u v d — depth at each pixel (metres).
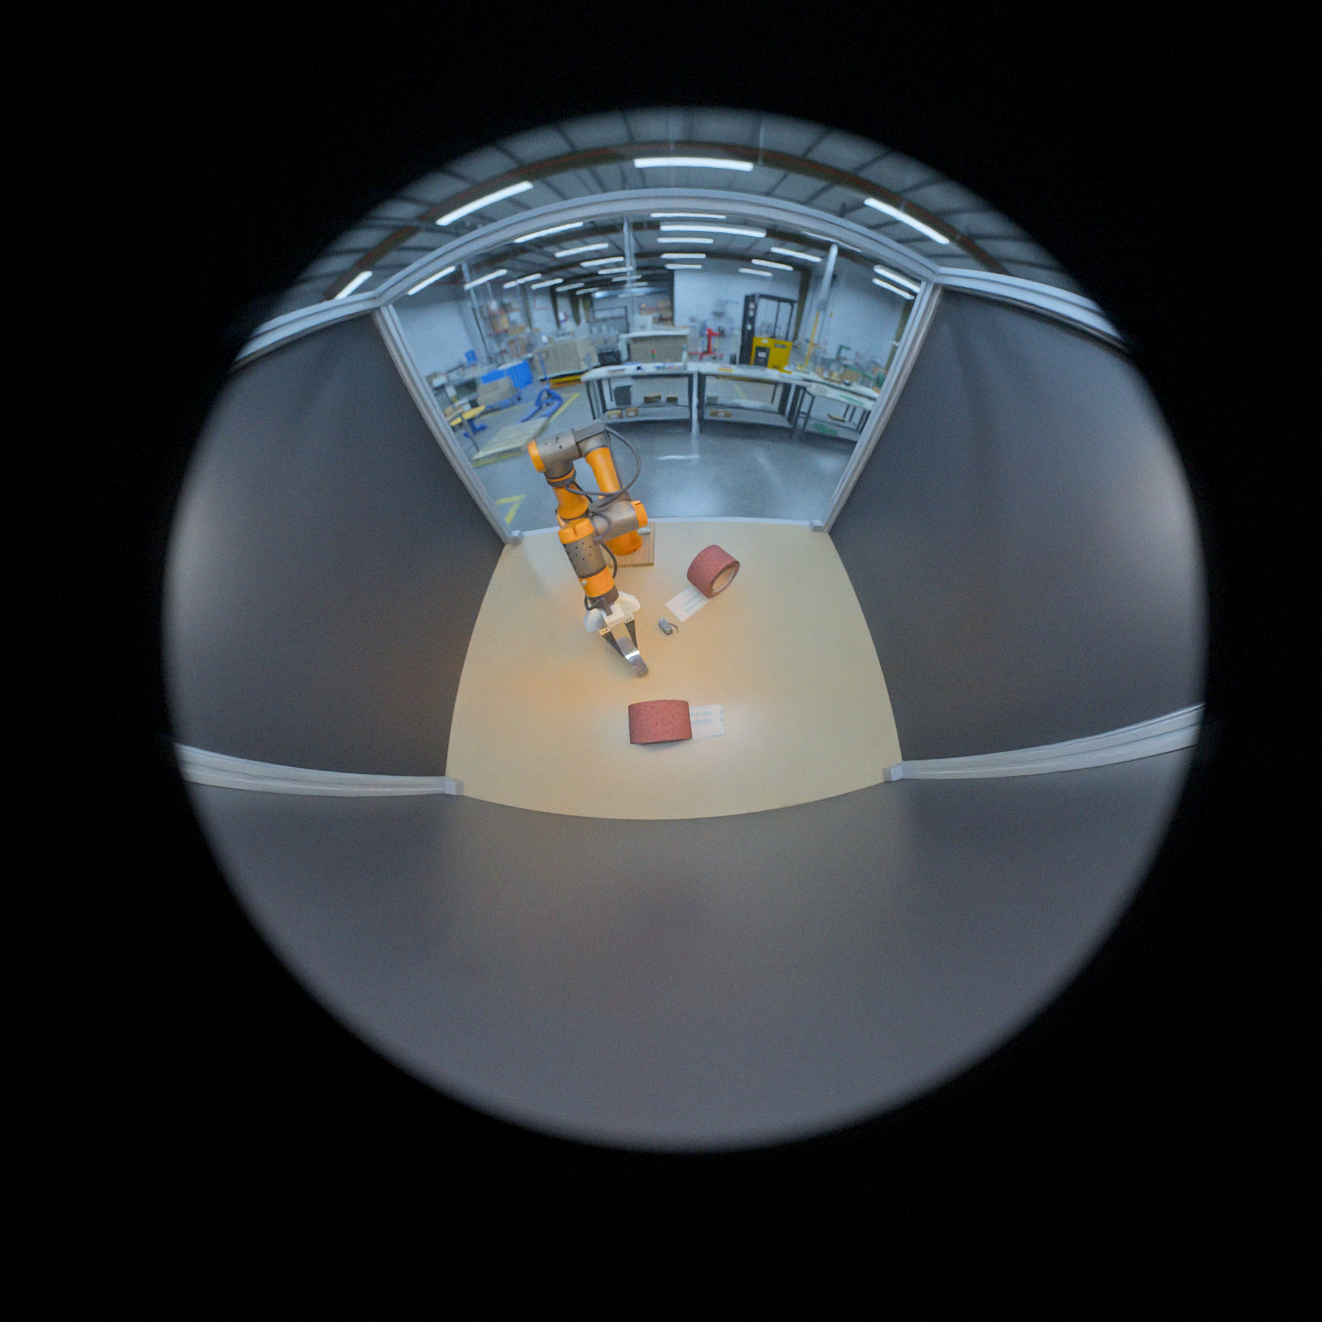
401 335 0.186
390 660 0.390
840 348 5.331
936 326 0.212
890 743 0.565
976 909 0.060
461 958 0.060
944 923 0.066
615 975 0.083
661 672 0.661
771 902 0.165
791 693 0.637
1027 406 0.136
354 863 0.086
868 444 0.561
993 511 0.277
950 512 0.380
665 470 2.623
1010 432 0.189
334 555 0.241
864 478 0.648
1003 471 0.232
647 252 7.608
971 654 0.363
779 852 0.278
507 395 4.343
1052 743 0.167
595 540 0.419
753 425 3.378
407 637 0.445
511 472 2.782
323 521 0.203
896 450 0.490
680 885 0.216
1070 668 0.155
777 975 0.078
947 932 0.058
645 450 2.867
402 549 0.417
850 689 0.639
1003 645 0.288
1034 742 0.201
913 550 0.512
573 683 0.642
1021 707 0.240
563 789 0.521
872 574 0.688
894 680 0.605
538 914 0.136
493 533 0.793
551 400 4.053
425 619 0.506
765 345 4.126
